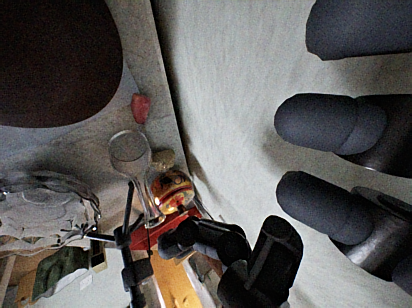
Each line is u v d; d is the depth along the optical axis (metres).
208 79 0.129
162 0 0.128
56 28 0.069
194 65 0.138
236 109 0.115
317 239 0.096
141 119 0.181
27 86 0.076
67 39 0.075
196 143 0.258
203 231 0.054
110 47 0.107
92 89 0.108
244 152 0.135
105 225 0.305
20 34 0.062
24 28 0.061
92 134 0.166
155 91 0.186
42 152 0.139
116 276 1.279
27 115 0.084
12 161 0.124
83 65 0.089
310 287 0.135
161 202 0.255
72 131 0.148
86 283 1.217
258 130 0.104
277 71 0.069
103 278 1.262
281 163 0.098
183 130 0.296
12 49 0.063
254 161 0.127
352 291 0.085
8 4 0.054
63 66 0.082
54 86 0.085
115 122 0.177
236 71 0.094
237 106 0.112
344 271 0.085
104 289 1.196
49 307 1.075
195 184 0.503
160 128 0.233
